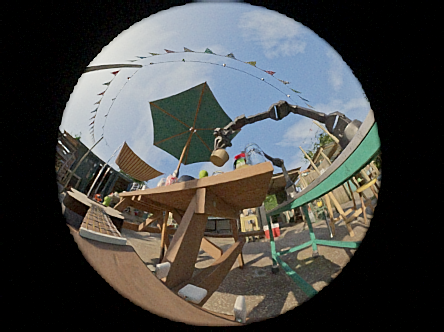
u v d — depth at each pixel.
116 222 0.153
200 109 1.263
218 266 0.185
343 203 0.984
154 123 1.259
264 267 0.447
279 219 4.747
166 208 0.619
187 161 2.171
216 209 0.326
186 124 1.566
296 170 2.623
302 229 1.193
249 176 0.245
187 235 0.185
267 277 0.290
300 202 0.223
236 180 0.260
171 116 1.312
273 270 0.330
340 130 0.121
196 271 0.476
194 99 1.083
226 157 0.474
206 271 0.151
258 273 0.377
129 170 2.065
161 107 1.092
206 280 0.112
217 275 0.155
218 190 0.321
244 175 0.252
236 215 0.637
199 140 1.863
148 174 2.399
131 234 0.985
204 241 0.428
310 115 0.229
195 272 0.456
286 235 1.279
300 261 0.305
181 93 0.943
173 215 0.633
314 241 0.321
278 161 0.752
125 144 1.540
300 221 2.159
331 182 0.099
